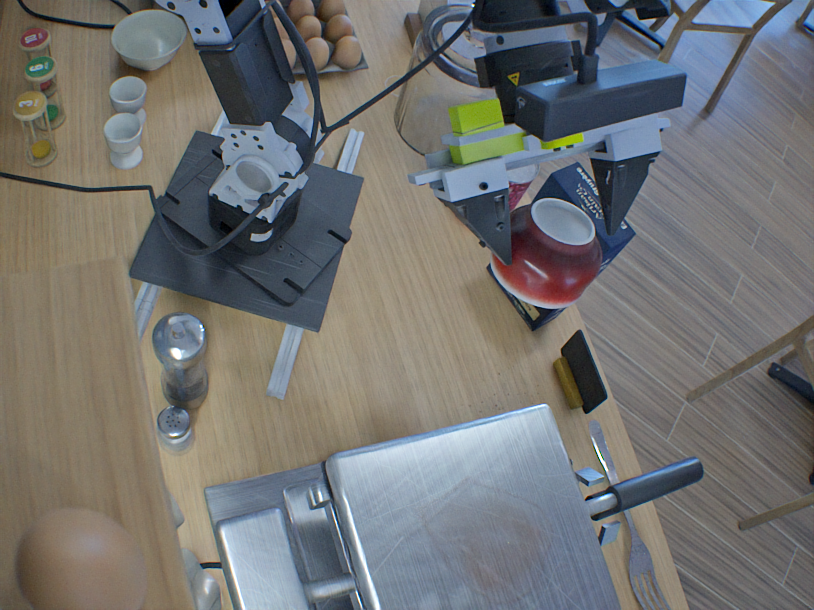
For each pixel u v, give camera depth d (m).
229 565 0.485
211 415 0.730
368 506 0.516
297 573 0.496
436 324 0.848
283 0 1.001
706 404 2.000
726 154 2.559
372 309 0.835
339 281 0.841
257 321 0.792
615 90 0.393
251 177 0.670
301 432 0.748
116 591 0.176
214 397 0.740
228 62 0.552
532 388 0.842
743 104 2.764
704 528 1.815
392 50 1.043
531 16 0.428
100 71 0.894
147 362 0.737
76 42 0.907
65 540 0.170
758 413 2.040
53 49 0.892
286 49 0.916
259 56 0.584
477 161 0.465
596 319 2.031
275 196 0.681
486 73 0.451
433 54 0.665
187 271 0.768
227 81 0.572
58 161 0.815
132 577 0.186
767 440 2.003
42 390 0.238
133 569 0.188
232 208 0.731
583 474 0.593
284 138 0.651
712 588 1.737
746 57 2.970
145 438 0.241
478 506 0.537
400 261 0.874
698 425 1.960
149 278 0.752
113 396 0.245
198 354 0.612
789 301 2.296
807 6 3.223
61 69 0.880
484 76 0.456
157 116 0.882
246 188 0.695
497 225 0.481
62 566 0.165
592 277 0.513
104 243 0.784
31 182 0.788
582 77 0.391
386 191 0.917
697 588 1.728
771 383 2.106
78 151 0.829
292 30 0.597
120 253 0.784
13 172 0.792
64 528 0.173
